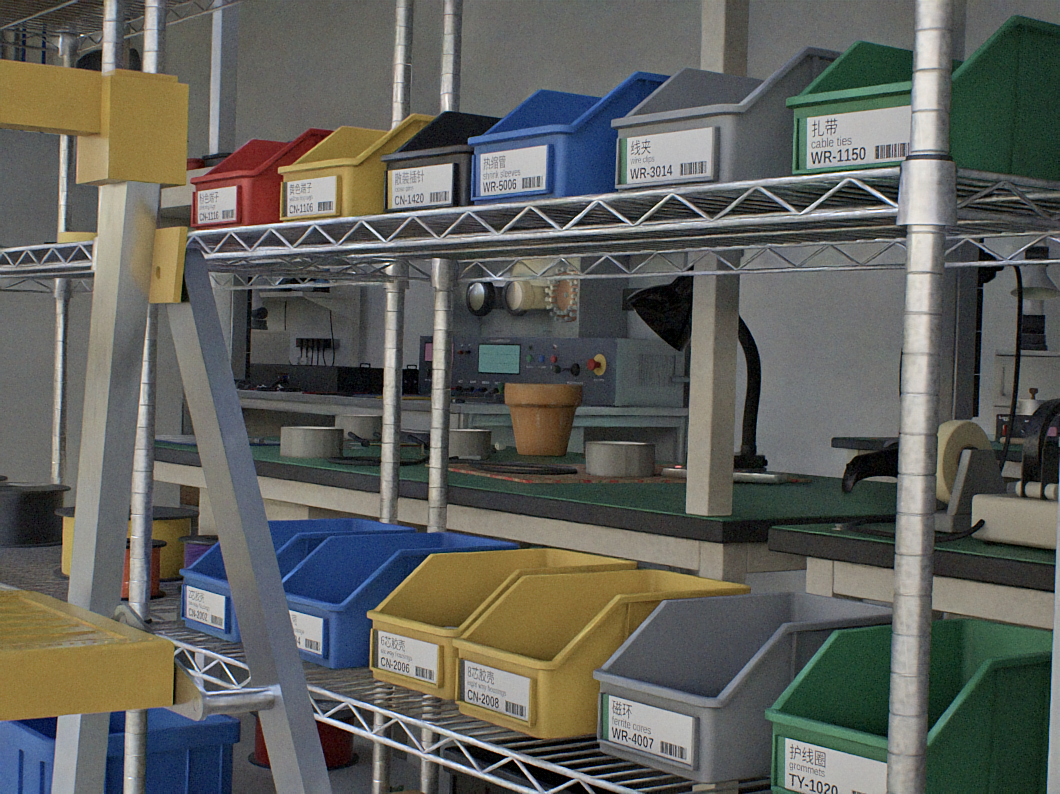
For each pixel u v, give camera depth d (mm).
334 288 8047
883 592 1829
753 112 1355
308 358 7978
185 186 3163
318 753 1198
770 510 2134
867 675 1379
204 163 3239
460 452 3026
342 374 6696
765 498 2332
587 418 5874
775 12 5924
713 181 1356
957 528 1876
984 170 1233
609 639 1533
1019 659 1265
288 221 1889
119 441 1361
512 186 1538
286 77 8607
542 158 1500
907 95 1217
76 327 4746
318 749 1199
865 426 5580
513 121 1620
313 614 1833
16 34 10188
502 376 6426
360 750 3290
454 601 1825
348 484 2627
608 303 6247
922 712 1126
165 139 1301
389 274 2384
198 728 2558
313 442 2919
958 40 2104
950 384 2118
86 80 1282
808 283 5786
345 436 3610
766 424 5934
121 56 2145
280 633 1221
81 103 1281
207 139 9279
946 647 1438
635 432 6476
